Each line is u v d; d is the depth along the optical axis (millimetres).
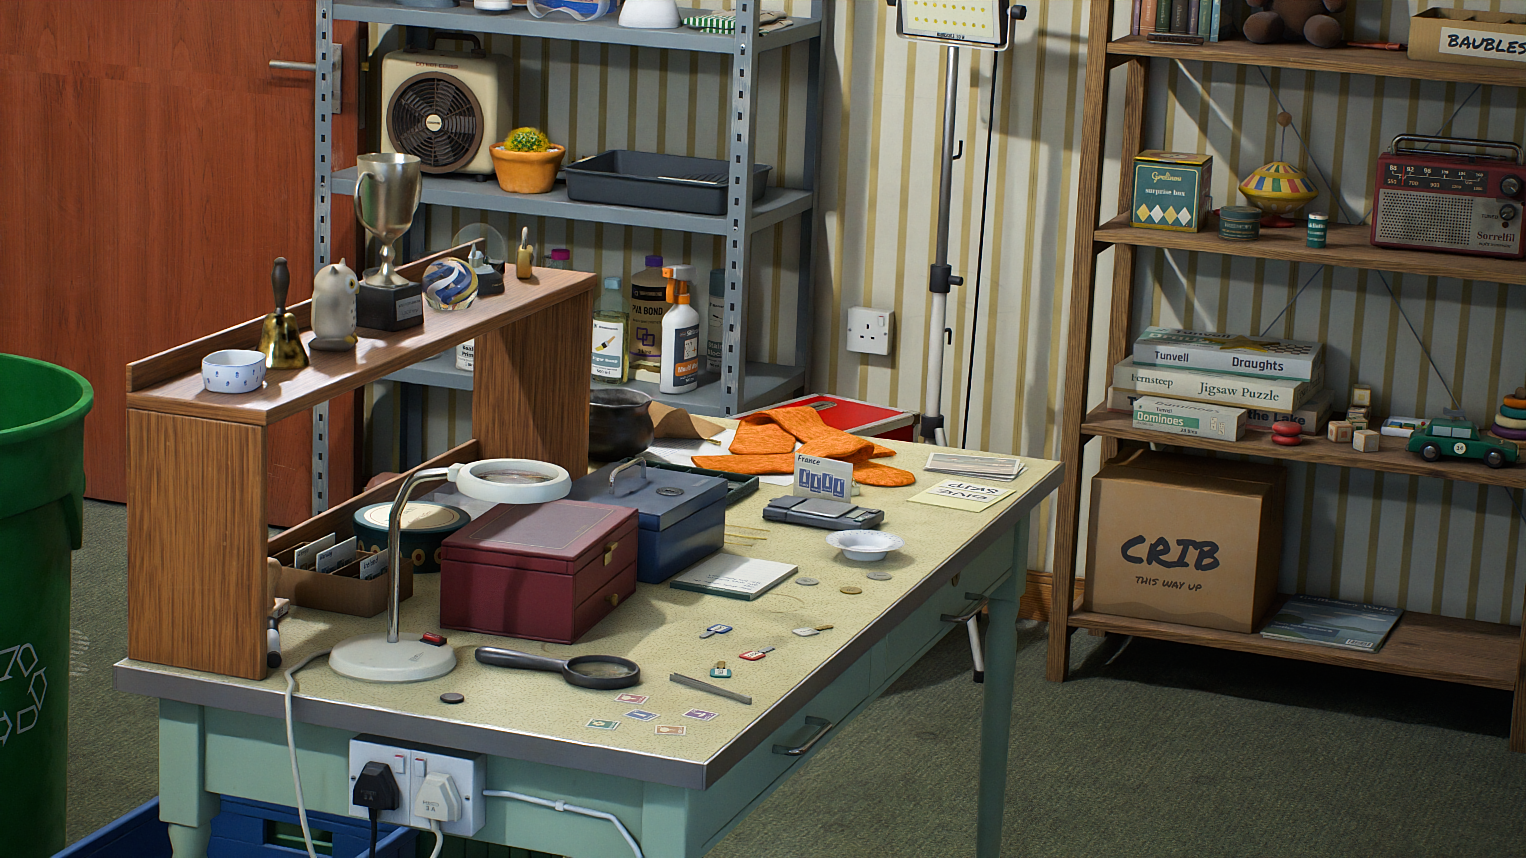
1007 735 4493
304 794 3409
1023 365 6165
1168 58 5936
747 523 4059
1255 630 5807
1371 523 5988
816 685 3483
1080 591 6207
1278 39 5755
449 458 4109
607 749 3207
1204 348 5807
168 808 3461
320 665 3423
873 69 6145
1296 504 6031
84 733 5378
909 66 6118
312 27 6378
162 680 3380
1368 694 5881
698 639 3570
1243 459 6049
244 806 4388
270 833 4428
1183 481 5816
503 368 4151
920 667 5927
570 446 4140
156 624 3392
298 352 3483
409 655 3403
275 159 6471
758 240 6306
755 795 3465
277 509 6646
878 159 6181
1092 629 6165
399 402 6671
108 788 5127
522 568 3528
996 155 6095
